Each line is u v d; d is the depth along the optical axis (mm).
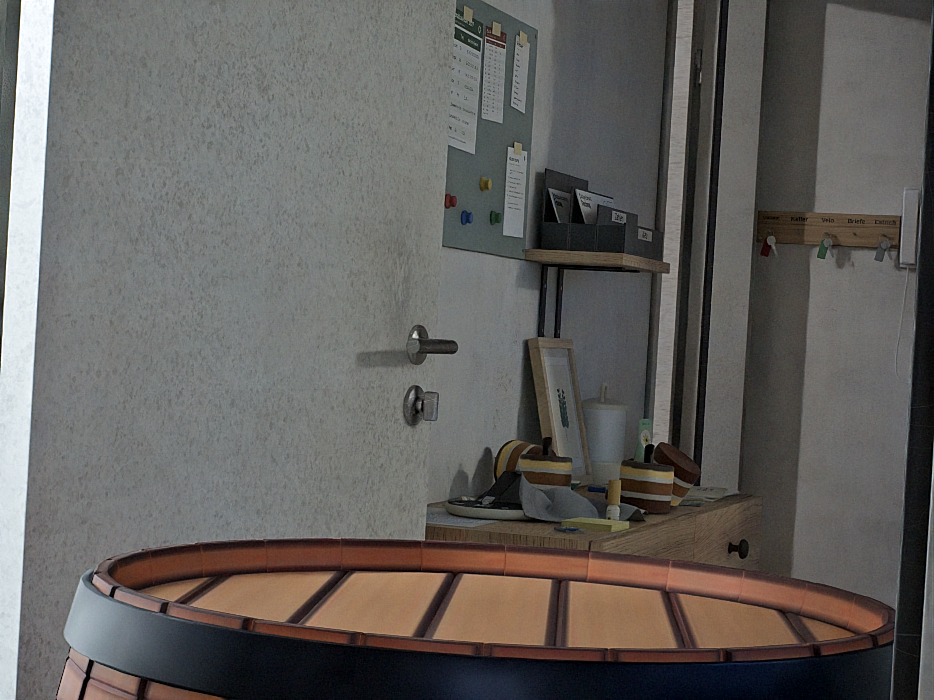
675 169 5369
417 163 2620
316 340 2411
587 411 3795
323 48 2386
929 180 641
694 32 5379
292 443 2374
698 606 1535
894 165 5320
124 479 2073
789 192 5411
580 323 3919
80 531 2010
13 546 1936
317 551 1620
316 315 2408
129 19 2035
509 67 3403
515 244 3488
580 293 3907
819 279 5382
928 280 640
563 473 3265
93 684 1255
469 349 3324
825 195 5379
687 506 3414
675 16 4423
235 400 2256
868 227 5325
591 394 4020
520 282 3555
